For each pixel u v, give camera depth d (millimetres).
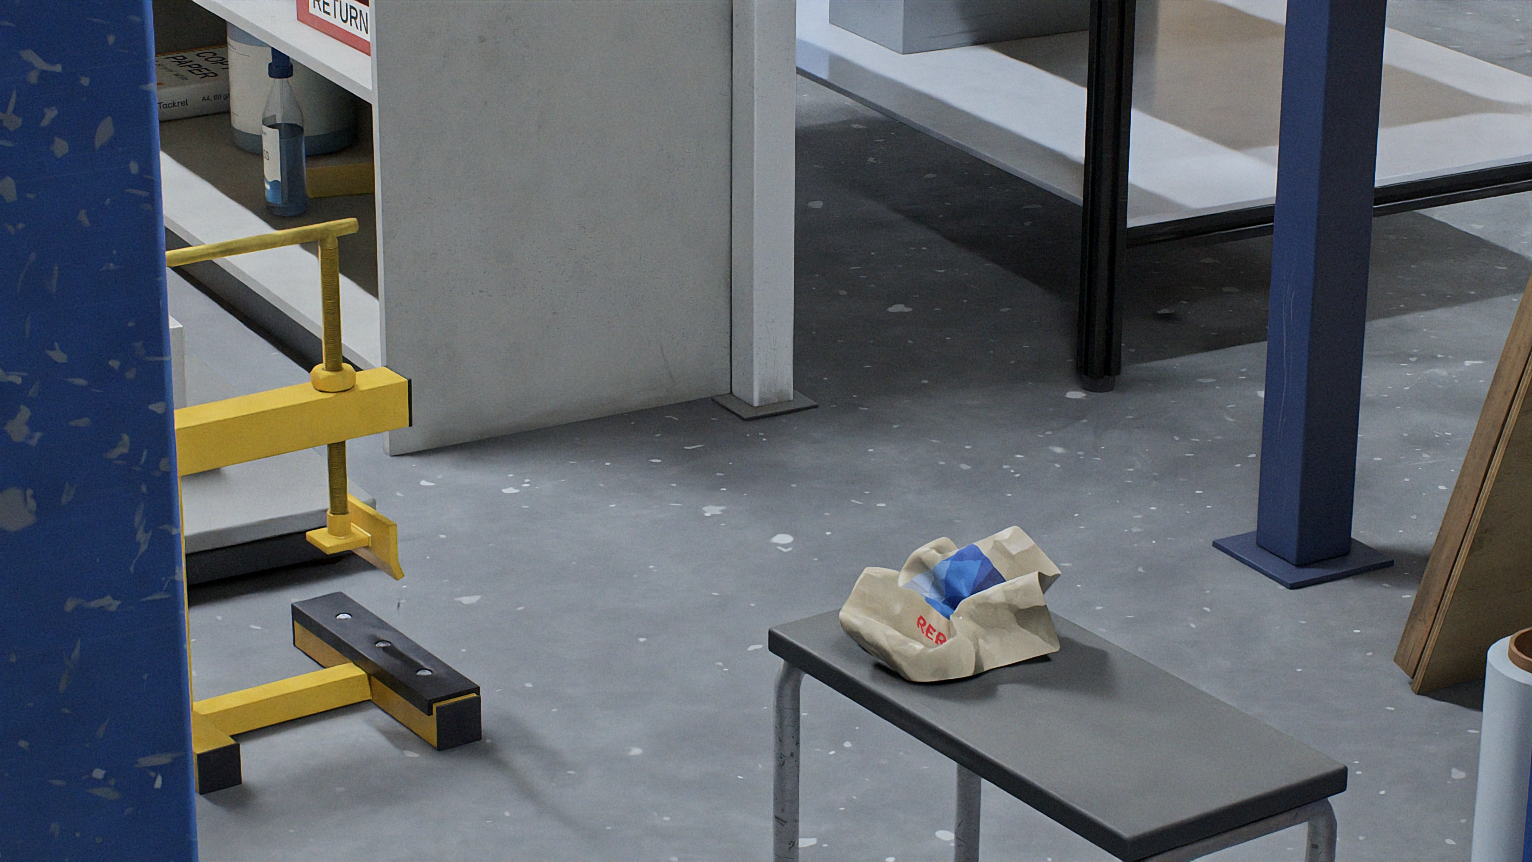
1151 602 4091
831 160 5765
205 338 4934
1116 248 4684
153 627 463
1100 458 4519
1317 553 4178
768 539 4262
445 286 4478
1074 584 4139
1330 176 4013
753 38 4508
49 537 451
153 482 456
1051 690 2782
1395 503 4381
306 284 4836
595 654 3948
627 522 4310
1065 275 5214
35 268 440
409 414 3737
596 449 4540
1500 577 3798
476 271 4493
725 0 4551
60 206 439
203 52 5783
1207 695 2775
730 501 4376
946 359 4867
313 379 3695
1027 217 5480
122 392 450
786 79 4546
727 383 4731
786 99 4555
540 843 3523
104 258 444
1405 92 5276
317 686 3783
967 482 4439
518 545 4241
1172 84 5312
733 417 4652
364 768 3678
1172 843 2575
